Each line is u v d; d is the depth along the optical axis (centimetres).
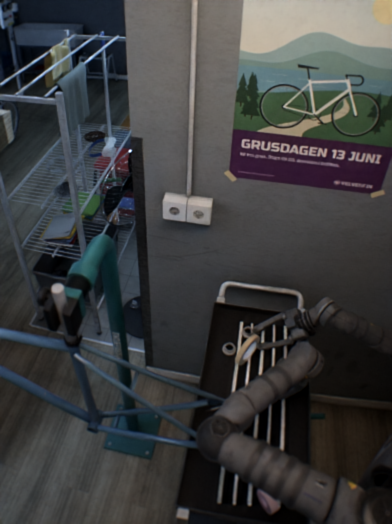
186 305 175.1
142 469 169.9
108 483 163.8
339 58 106.7
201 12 108.5
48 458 172.0
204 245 153.5
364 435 180.2
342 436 180.7
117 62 570.8
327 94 112.8
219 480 99.7
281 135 122.8
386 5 96.7
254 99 118.5
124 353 141.9
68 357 220.5
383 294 148.7
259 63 112.5
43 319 241.3
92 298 215.2
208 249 154.2
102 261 115.3
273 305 163.9
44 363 216.4
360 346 167.9
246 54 112.0
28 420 187.6
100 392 203.2
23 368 212.8
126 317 242.9
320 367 98.9
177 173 138.5
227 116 123.4
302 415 115.4
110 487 162.4
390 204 127.2
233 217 143.5
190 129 126.7
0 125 356.6
